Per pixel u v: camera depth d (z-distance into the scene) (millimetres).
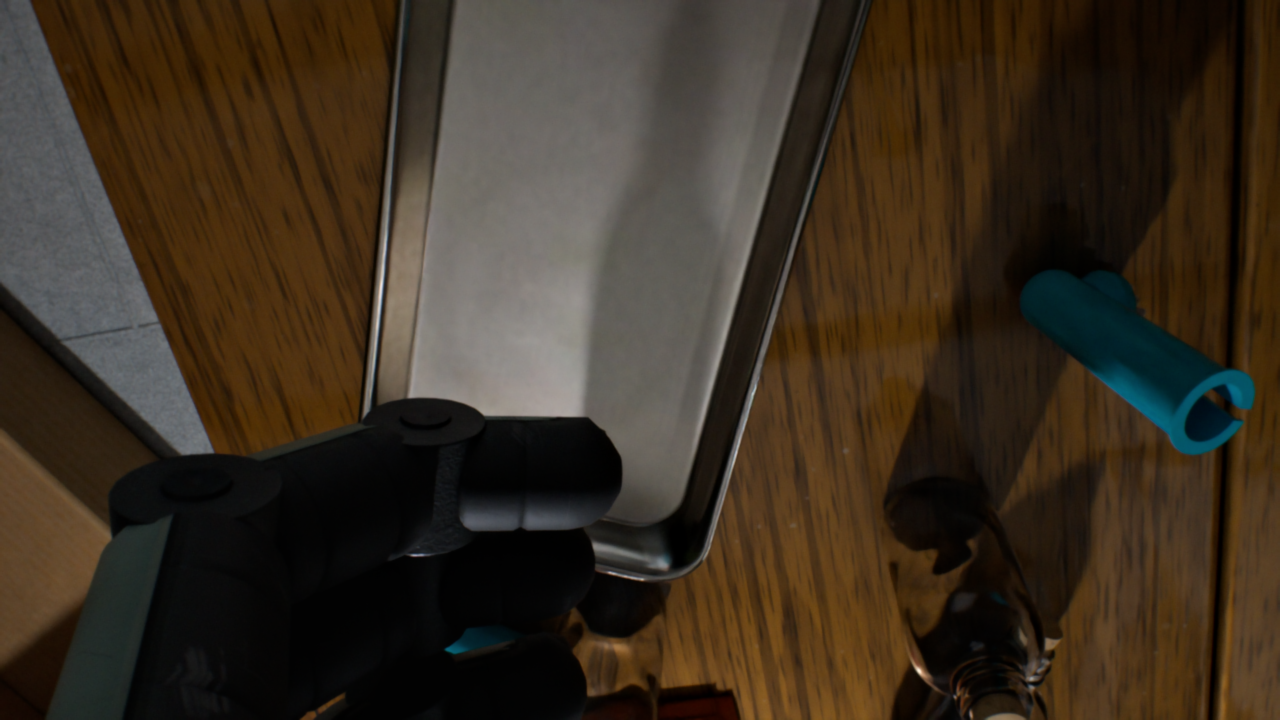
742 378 326
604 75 304
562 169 317
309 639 114
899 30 293
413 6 285
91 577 1360
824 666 393
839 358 337
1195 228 309
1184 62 290
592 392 350
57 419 1175
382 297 322
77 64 344
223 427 400
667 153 312
